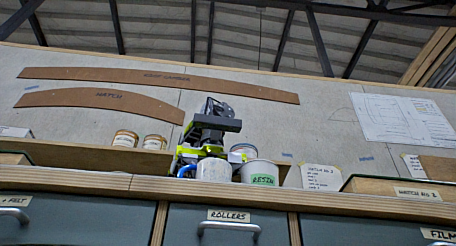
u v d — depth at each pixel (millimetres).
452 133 1854
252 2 2870
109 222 536
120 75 1873
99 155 1286
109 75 1861
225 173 670
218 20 4153
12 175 553
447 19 2955
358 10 2903
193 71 1990
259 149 1605
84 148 1252
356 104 1940
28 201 545
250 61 4531
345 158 1630
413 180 690
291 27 3985
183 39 4319
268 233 554
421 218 601
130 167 1348
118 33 4022
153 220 550
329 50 4140
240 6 3961
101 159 1308
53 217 531
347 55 4153
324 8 2895
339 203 588
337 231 572
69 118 1606
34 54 1925
